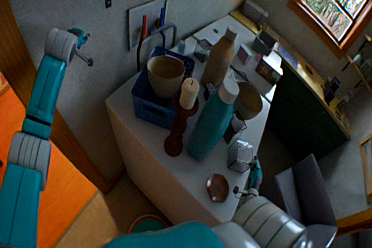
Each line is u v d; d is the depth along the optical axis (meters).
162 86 0.561
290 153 2.090
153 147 0.556
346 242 1.565
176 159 0.559
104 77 0.623
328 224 0.915
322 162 1.644
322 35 1.420
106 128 0.834
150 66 0.616
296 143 1.873
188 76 0.722
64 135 0.531
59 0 0.284
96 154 0.863
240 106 0.640
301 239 0.106
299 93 1.532
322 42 1.472
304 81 1.415
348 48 1.236
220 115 0.425
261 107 0.672
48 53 0.216
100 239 1.059
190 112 0.380
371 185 0.751
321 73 1.669
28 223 0.110
